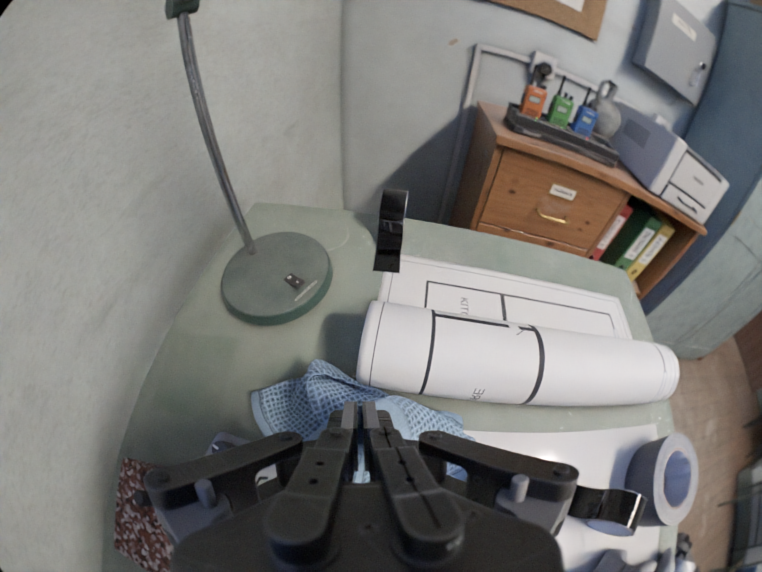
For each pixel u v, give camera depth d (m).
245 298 0.298
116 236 0.206
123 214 0.209
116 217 0.199
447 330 0.237
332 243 0.397
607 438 0.235
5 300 0.062
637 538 0.143
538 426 0.253
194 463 0.057
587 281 0.398
